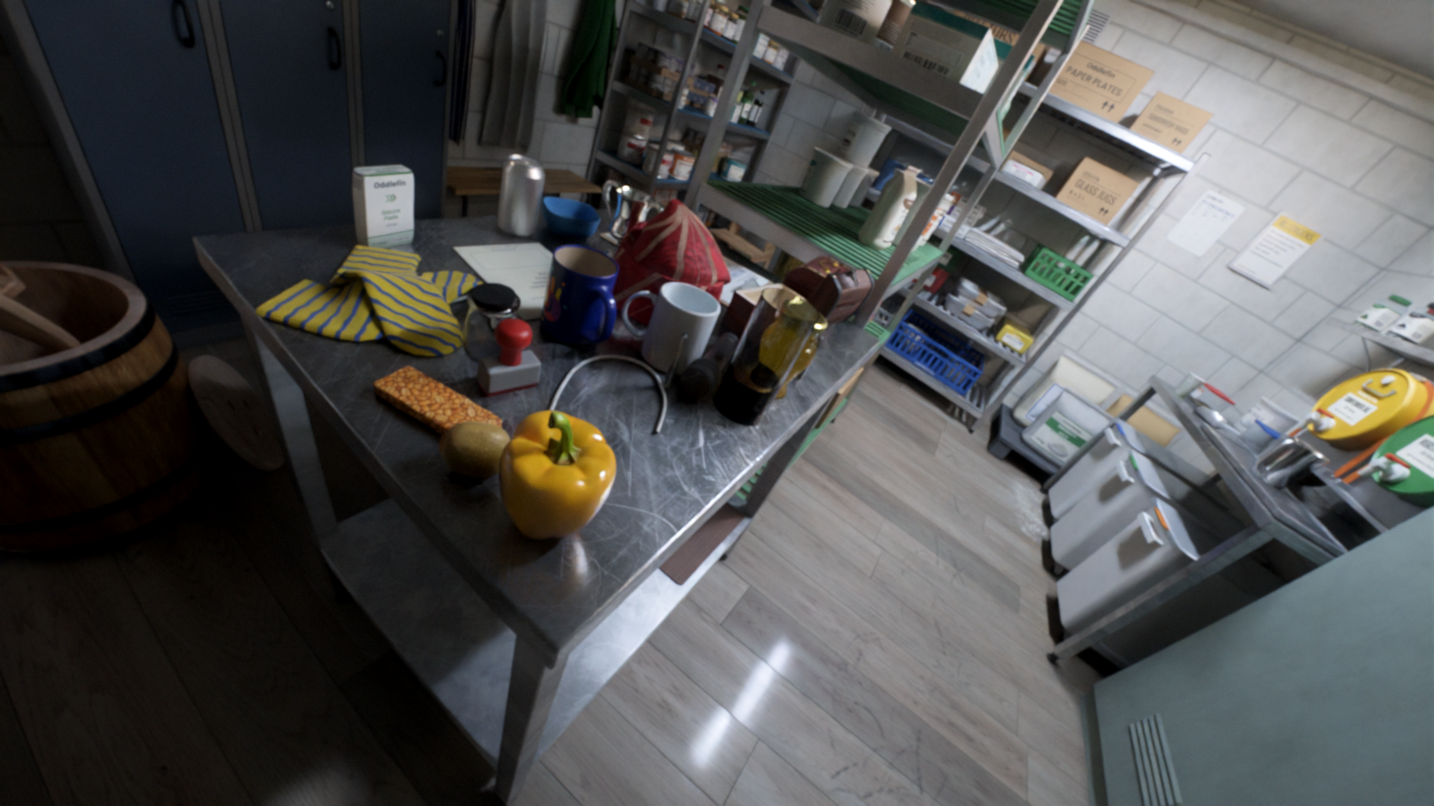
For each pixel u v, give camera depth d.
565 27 2.090
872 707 1.250
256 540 0.987
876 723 1.217
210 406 0.910
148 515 0.883
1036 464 2.629
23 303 0.793
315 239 0.554
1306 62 1.851
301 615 0.918
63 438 0.698
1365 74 1.798
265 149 1.169
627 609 0.981
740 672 1.201
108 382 0.728
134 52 0.884
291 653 0.862
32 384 0.640
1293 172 2.029
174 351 0.870
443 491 0.367
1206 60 2.051
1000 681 1.472
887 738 1.193
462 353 0.499
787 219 1.149
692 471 0.495
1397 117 1.792
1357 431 1.244
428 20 1.297
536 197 0.732
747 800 0.972
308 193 1.316
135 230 1.044
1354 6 1.587
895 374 3.131
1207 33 2.014
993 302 2.614
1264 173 2.085
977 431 2.939
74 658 0.723
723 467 0.517
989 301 2.619
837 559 1.645
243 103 1.078
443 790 0.801
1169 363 2.575
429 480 0.369
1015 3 1.311
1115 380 2.755
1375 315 1.652
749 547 1.545
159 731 0.704
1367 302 1.954
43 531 0.756
